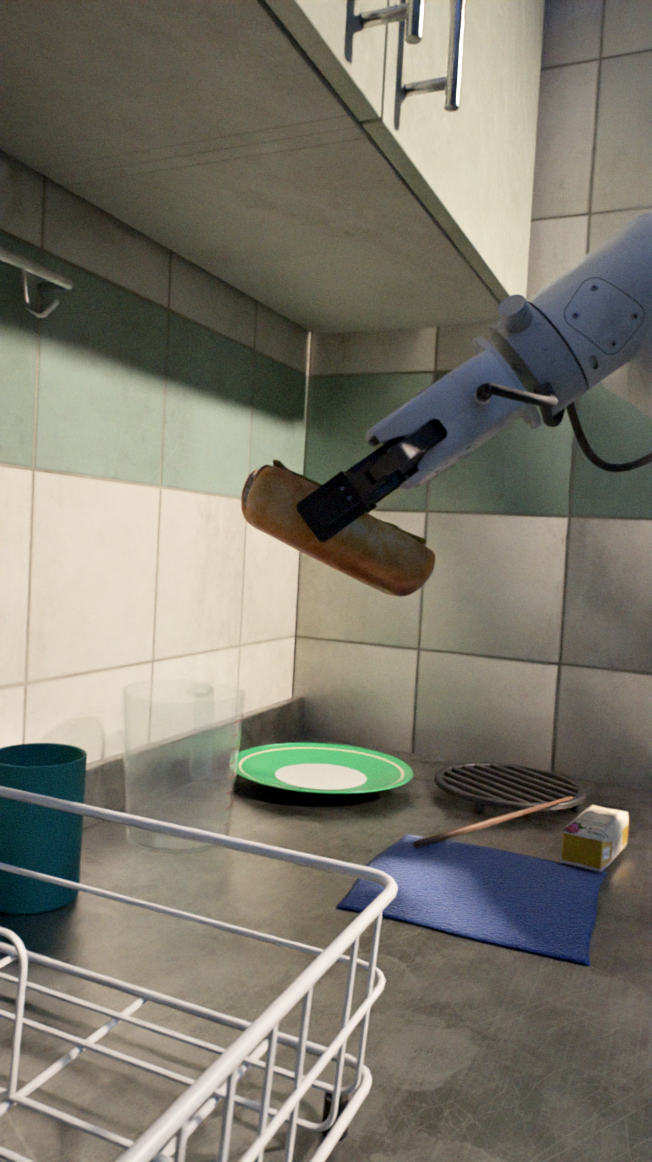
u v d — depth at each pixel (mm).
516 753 1174
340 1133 394
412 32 563
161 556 975
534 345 546
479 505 1188
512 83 978
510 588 1173
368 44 596
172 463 983
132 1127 423
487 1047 507
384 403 1244
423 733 1229
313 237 872
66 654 840
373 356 1249
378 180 728
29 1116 427
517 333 552
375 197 764
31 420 776
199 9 505
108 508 883
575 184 1127
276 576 1240
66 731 848
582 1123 444
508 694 1177
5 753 693
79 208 814
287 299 1101
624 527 1110
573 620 1139
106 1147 408
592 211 1119
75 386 826
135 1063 437
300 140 663
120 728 927
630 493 1106
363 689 1266
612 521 1116
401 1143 422
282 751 1140
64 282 726
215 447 1065
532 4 1043
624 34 1098
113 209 826
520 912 698
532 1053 503
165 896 695
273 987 562
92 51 555
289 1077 434
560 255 1136
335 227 842
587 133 1119
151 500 950
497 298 1064
